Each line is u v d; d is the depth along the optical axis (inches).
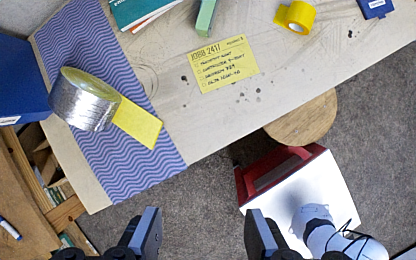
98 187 22.99
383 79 46.74
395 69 45.97
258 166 43.15
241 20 19.52
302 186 29.51
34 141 43.48
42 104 19.79
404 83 46.37
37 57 20.88
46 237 18.14
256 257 3.30
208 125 21.29
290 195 29.80
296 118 31.19
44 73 21.17
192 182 53.41
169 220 55.48
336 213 30.01
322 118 30.95
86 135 22.01
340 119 49.23
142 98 21.10
